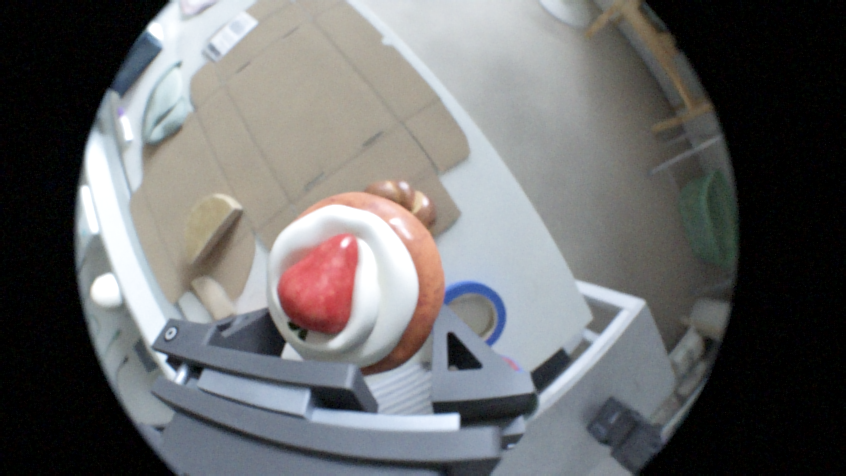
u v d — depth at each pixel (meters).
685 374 0.984
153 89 0.390
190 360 0.069
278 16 0.406
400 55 0.410
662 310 1.172
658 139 1.153
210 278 0.415
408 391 0.413
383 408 0.412
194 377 0.078
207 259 0.415
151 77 0.409
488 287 0.395
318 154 0.413
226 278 0.416
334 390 0.062
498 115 1.150
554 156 1.154
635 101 1.148
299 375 0.064
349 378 0.063
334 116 0.411
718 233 1.158
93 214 0.344
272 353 0.113
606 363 0.452
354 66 0.410
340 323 0.084
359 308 0.083
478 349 0.092
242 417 0.052
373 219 0.095
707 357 1.104
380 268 0.090
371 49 0.409
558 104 1.149
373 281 0.086
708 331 0.920
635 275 1.167
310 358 0.094
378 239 0.092
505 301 0.421
